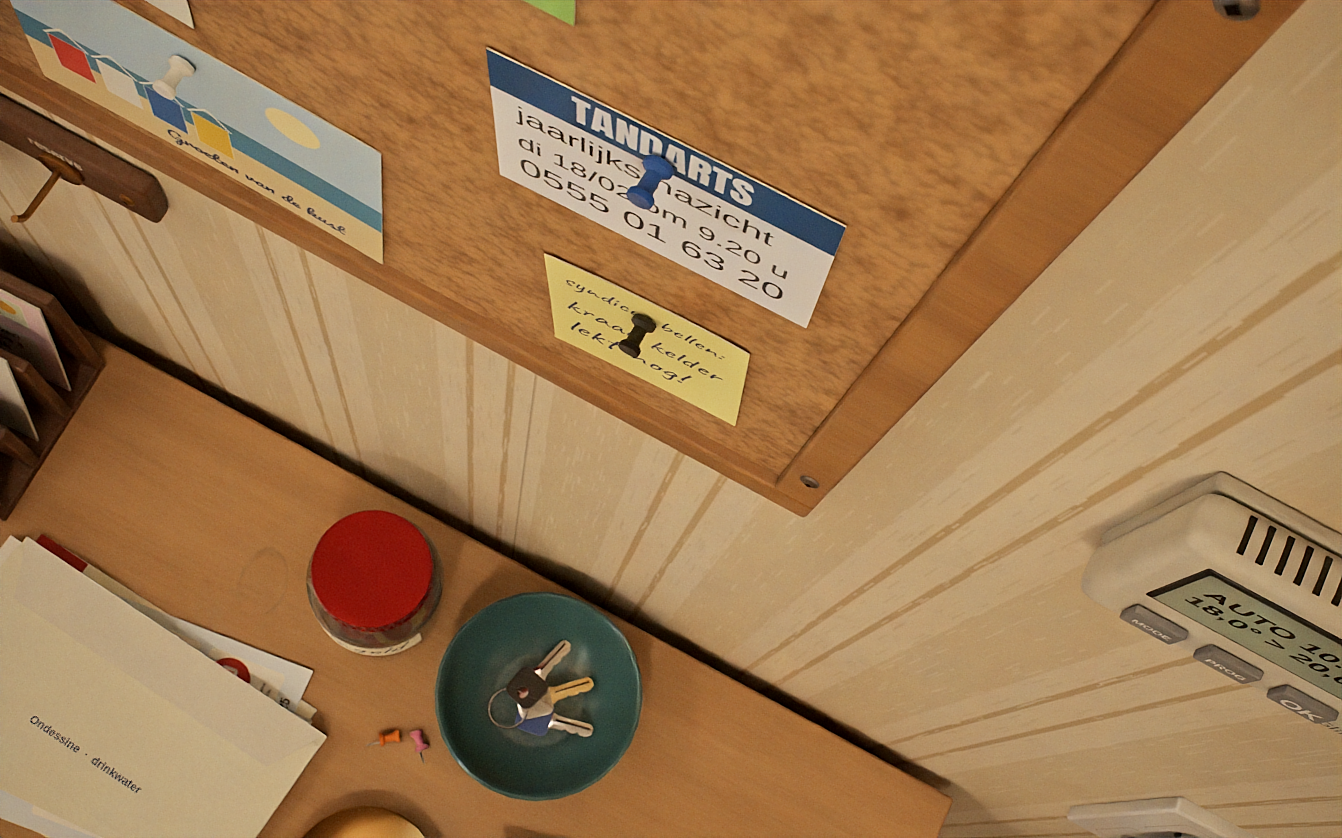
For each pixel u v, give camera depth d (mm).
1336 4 270
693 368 549
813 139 372
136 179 694
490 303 596
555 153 446
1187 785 771
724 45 354
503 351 621
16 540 995
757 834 1012
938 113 337
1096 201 327
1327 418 394
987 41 307
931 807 1032
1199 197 338
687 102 386
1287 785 690
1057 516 540
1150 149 302
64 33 554
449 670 979
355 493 1038
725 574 845
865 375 470
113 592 998
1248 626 469
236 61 503
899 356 443
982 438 511
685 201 433
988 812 1089
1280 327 368
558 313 564
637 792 1009
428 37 422
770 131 379
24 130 694
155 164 623
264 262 738
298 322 807
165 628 994
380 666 1009
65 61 579
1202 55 271
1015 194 340
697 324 513
